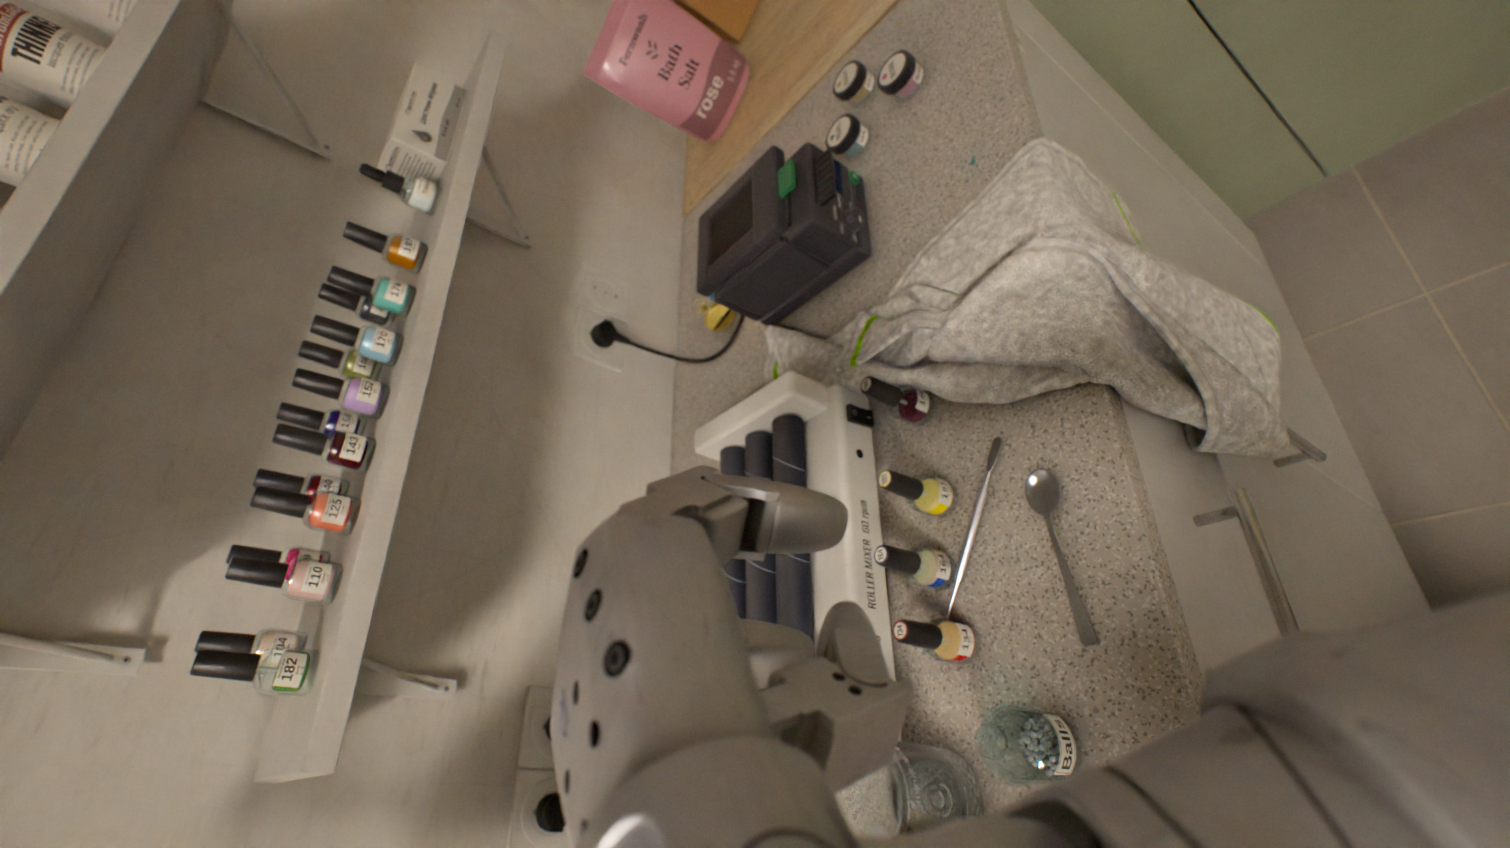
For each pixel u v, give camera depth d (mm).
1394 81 1070
